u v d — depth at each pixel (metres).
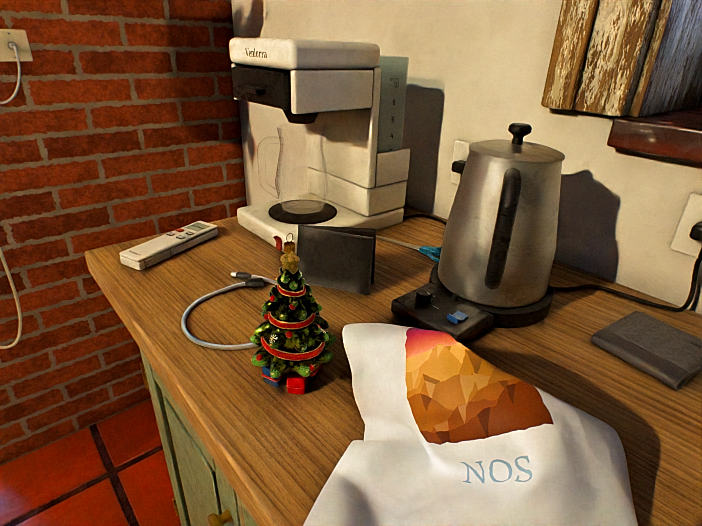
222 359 0.487
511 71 0.724
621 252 0.670
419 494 0.340
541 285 0.563
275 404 0.430
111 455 1.401
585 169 0.677
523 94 0.719
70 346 1.363
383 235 0.818
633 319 0.561
